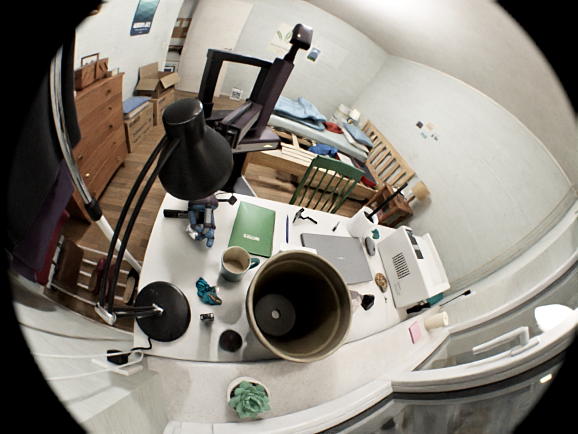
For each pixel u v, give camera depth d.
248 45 2.076
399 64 2.117
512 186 0.829
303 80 2.890
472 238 1.259
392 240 0.819
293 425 0.177
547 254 0.200
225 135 0.527
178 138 0.159
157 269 0.392
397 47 1.679
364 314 0.631
